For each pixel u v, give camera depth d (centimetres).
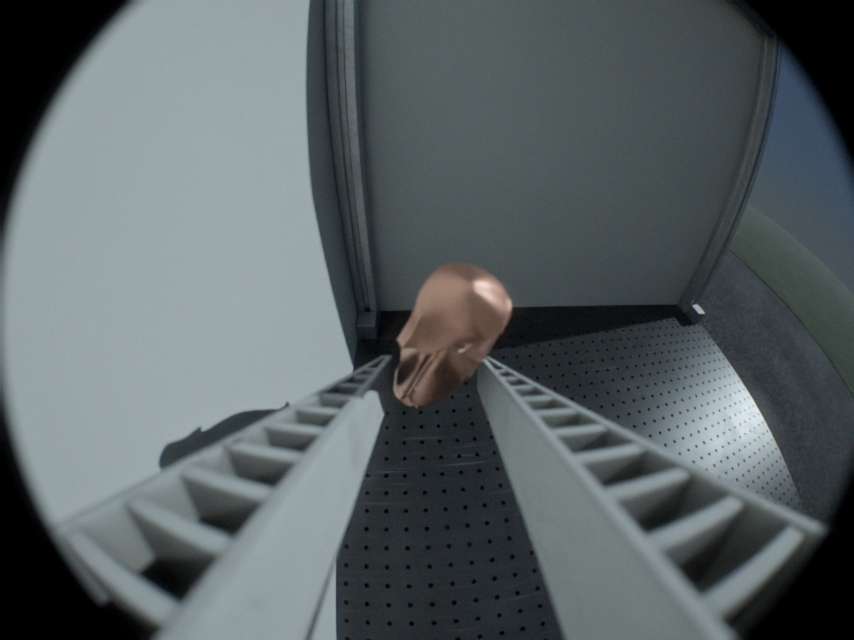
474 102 34.6
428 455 38.1
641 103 32.5
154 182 7.7
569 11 23.4
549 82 32.0
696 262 55.8
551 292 60.0
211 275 12.9
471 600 23.4
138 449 6.7
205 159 10.9
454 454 38.3
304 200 26.7
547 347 53.7
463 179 43.0
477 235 50.1
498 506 32.6
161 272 9.0
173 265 9.8
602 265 55.8
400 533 29.8
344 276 44.9
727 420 38.0
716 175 39.5
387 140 37.8
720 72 23.8
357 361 50.3
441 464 37.2
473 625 20.9
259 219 18.0
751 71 20.5
